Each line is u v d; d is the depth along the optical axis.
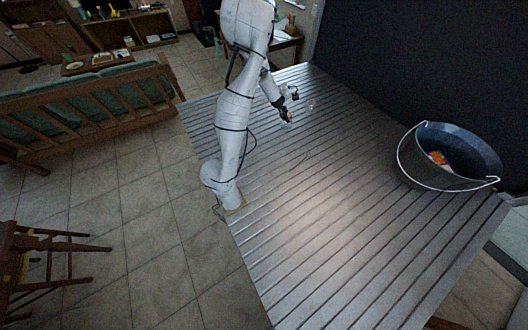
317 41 1.378
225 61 3.233
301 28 2.138
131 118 1.887
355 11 1.037
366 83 1.177
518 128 0.700
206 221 1.551
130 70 1.557
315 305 0.579
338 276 0.627
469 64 0.738
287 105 1.185
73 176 1.793
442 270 0.642
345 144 0.990
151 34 3.610
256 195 0.802
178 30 3.836
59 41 2.871
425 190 0.807
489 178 0.618
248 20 0.314
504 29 0.628
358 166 0.912
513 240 1.499
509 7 0.601
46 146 1.647
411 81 0.947
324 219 0.744
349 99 1.235
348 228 0.724
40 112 1.415
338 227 0.725
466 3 0.676
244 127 0.441
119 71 1.523
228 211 0.748
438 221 0.746
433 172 0.682
